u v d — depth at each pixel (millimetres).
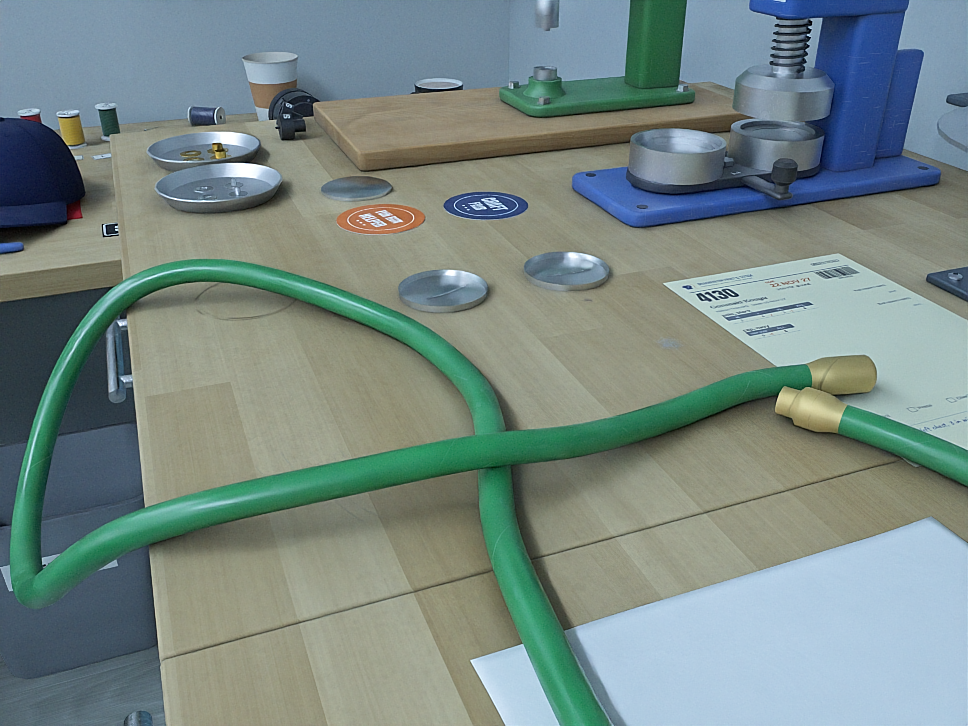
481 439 369
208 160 773
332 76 1636
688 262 610
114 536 349
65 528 1304
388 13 1623
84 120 1517
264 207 705
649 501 381
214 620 320
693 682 296
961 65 807
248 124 929
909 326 526
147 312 540
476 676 299
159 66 1523
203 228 664
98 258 1004
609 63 1389
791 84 690
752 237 652
